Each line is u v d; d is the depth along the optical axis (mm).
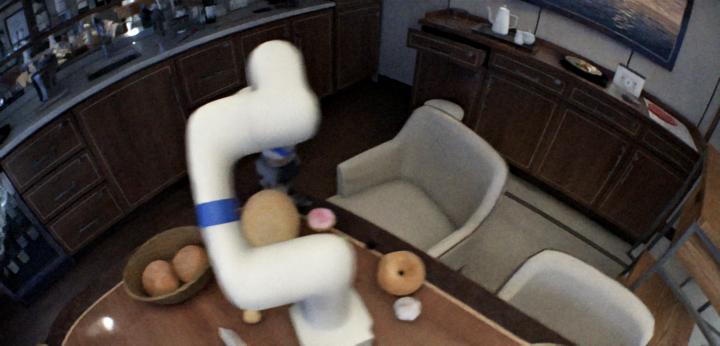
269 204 601
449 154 1026
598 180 1520
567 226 1686
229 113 335
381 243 705
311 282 347
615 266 1432
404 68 2665
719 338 801
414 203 1162
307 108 364
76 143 1077
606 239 1593
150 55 1250
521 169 1909
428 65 1991
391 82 2850
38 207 974
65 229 1158
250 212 597
